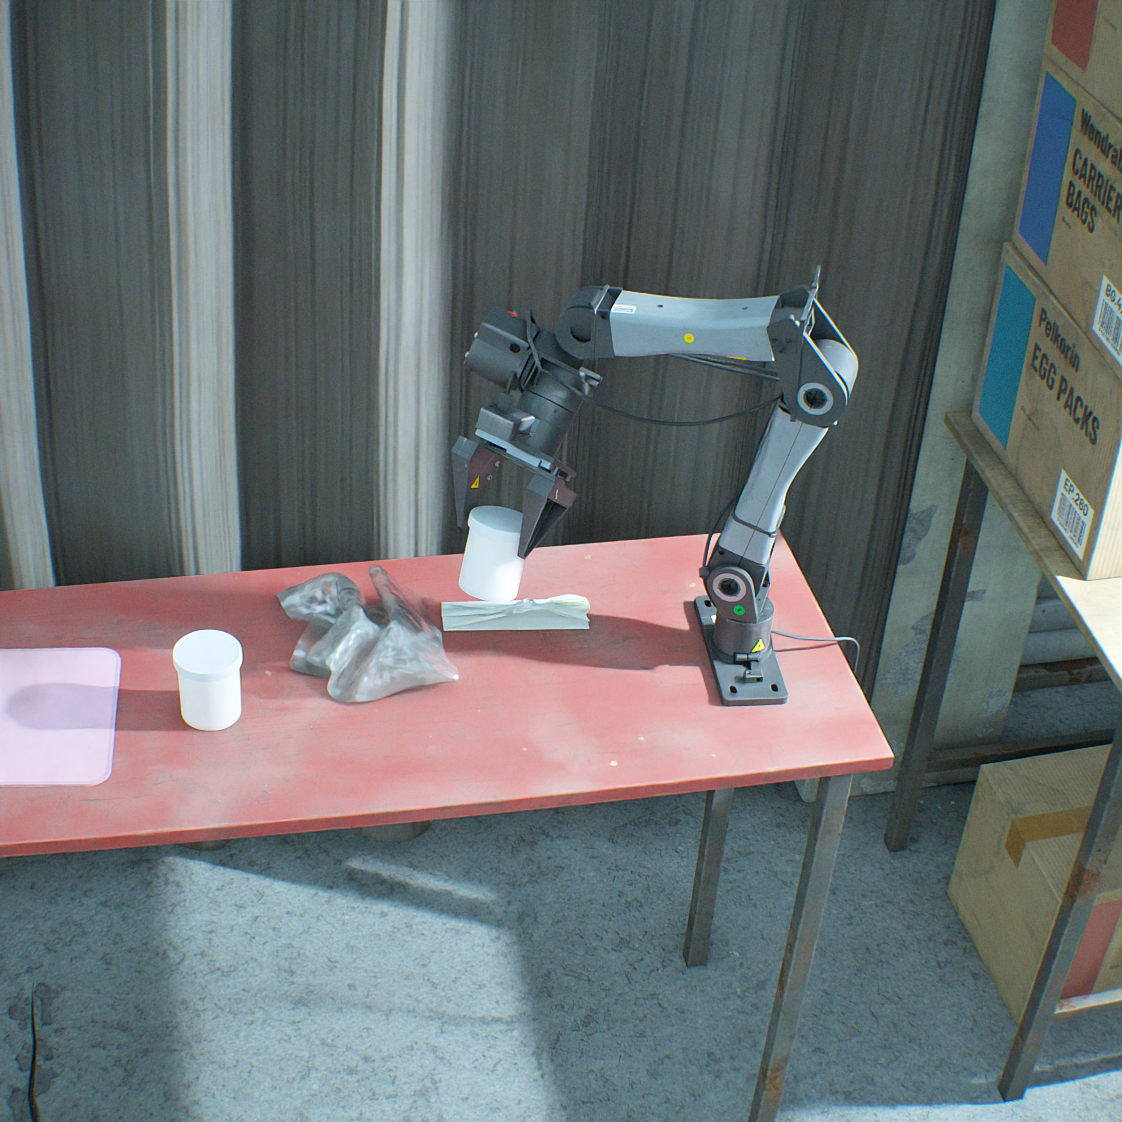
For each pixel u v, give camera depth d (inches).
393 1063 105.21
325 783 80.63
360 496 98.21
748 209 92.71
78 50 82.68
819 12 90.33
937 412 107.48
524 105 89.47
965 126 93.86
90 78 83.24
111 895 113.86
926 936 114.92
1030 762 111.94
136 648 86.84
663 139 92.21
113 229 87.45
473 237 93.78
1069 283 91.02
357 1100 102.93
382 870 117.18
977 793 112.32
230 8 84.09
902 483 107.31
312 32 85.39
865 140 94.00
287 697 84.82
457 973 110.89
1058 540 94.62
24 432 92.73
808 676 87.95
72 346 92.56
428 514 100.52
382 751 82.42
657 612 91.10
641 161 93.21
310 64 86.36
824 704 86.44
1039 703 133.01
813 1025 108.96
